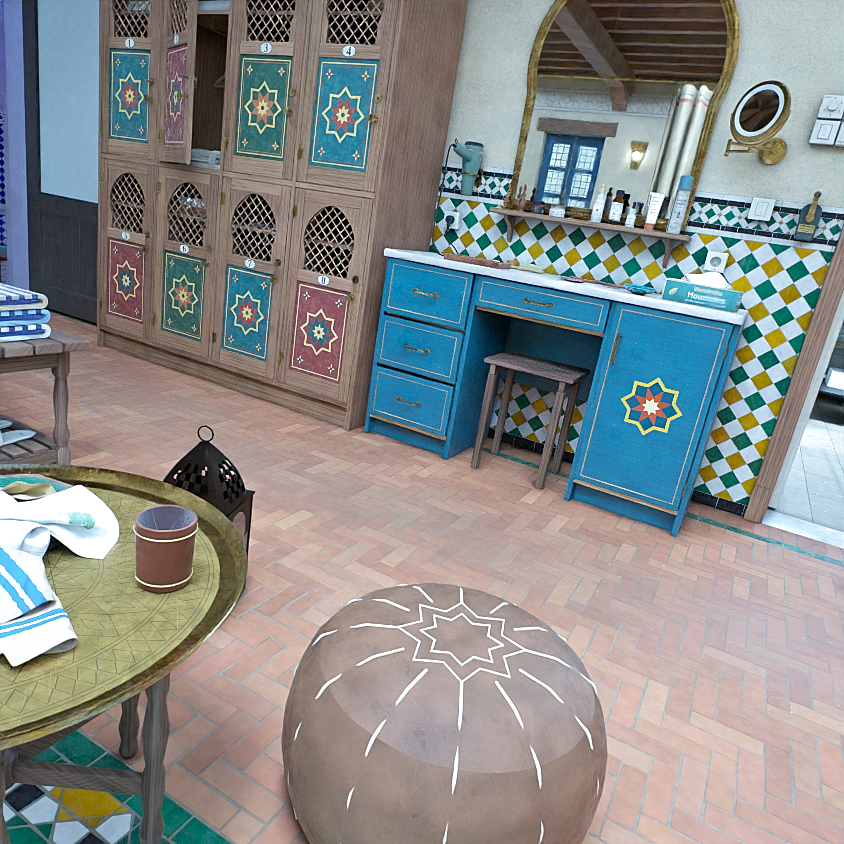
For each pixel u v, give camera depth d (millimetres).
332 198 2628
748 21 2259
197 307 3117
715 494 2614
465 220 2898
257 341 2976
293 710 931
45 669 635
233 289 2985
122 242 3281
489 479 2534
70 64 3675
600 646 1572
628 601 1799
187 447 2355
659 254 2541
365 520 2019
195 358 3182
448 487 2386
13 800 957
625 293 2180
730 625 1763
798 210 2295
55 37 3692
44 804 959
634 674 1487
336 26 2653
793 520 2634
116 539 876
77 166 3812
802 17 2185
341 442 2669
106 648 677
